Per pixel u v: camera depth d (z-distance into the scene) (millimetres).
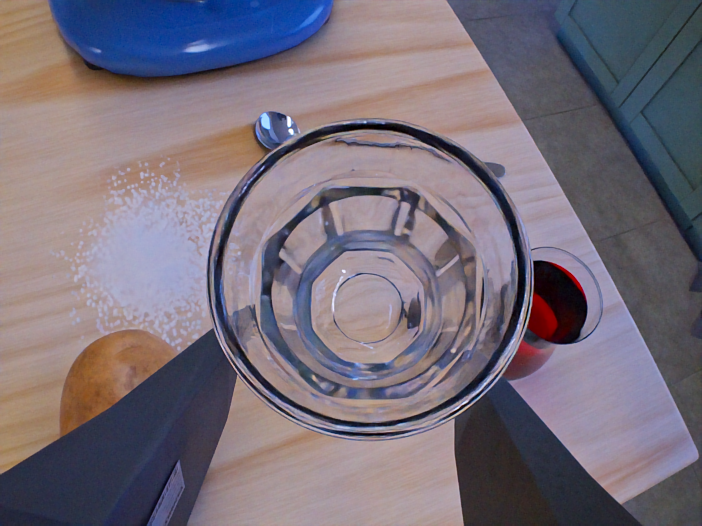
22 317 326
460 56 460
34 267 340
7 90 394
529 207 404
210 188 379
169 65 392
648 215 1541
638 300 1420
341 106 422
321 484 309
